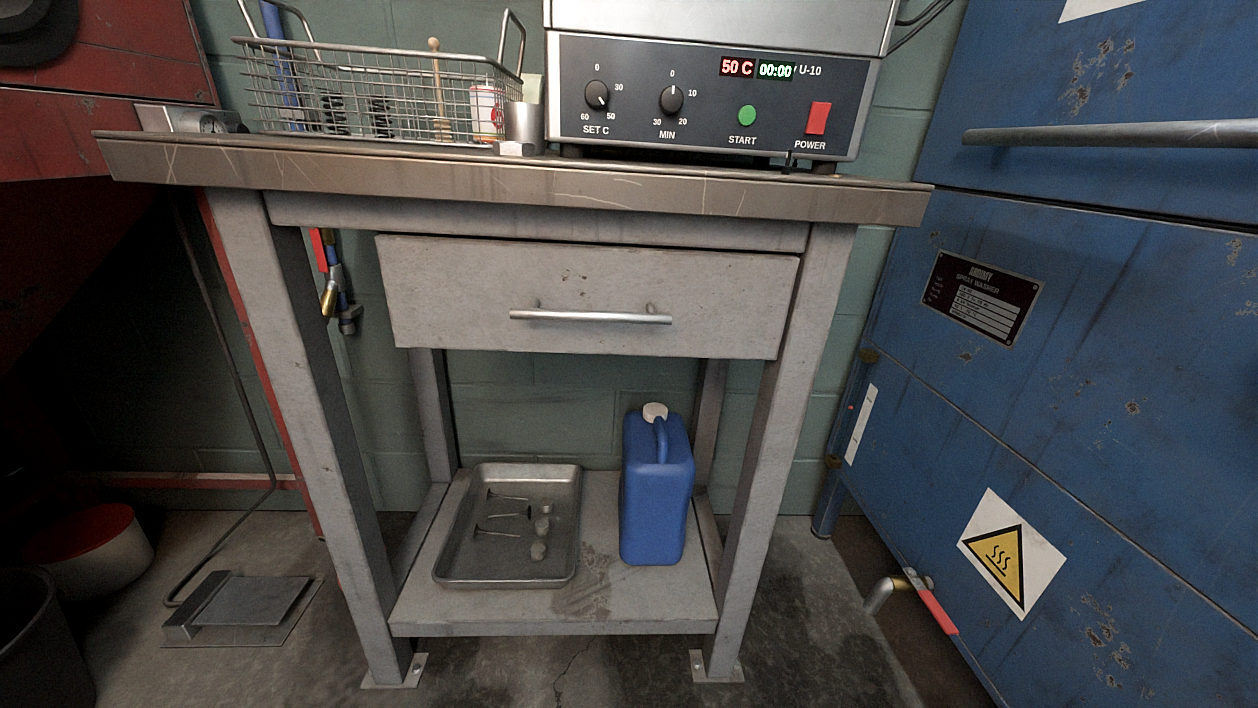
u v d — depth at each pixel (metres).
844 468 0.997
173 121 0.583
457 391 0.996
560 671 0.827
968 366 0.670
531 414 1.032
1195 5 0.423
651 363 0.988
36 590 0.700
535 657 0.846
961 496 0.675
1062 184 0.541
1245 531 0.379
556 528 0.905
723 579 0.737
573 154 0.454
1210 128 0.366
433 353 0.873
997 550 0.610
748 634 0.912
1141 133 0.413
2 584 0.692
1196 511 0.410
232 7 0.677
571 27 0.396
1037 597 0.553
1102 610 0.483
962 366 0.681
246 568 0.976
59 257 0.580
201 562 0.961
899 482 0.814
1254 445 0.375
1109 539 0.478
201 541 1.030
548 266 0.464
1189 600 0.413
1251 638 0.373
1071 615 0.514
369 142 0.501
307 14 0.685
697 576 0.827
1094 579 0.491
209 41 0.694
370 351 0.942
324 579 0.964
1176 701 0.419
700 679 0.824
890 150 0.814
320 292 0.882
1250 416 0.378
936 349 0.735
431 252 0.452
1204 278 0.410
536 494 0.988
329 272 0.813
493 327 0.492
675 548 0.816
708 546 0.894
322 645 0.842
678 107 0.414
